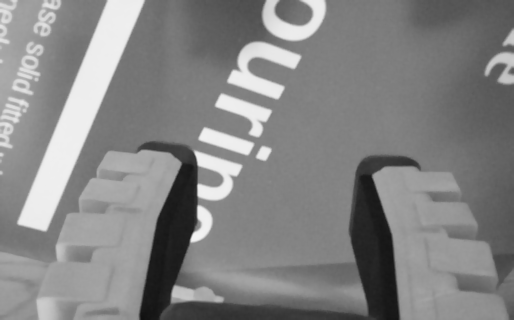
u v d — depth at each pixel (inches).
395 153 8.91
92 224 5.61
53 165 8.33
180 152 6.52
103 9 7.54
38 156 8.25
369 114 8.60
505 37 8.35
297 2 7.81
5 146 8.13
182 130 8.36
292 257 9.46
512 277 14.06
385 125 8.70
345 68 8.26
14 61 7.67
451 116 8.76
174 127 8.32
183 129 8.35
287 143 8.64
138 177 6.19
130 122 8.21
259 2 7.75
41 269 12.45
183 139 8.41
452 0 8.04
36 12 7.46
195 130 8.38
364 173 6.40
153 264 5.36
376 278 5.53
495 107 8.79
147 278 5.23
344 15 7.95
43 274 12.51
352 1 7.89
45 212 8.61
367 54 8.22
